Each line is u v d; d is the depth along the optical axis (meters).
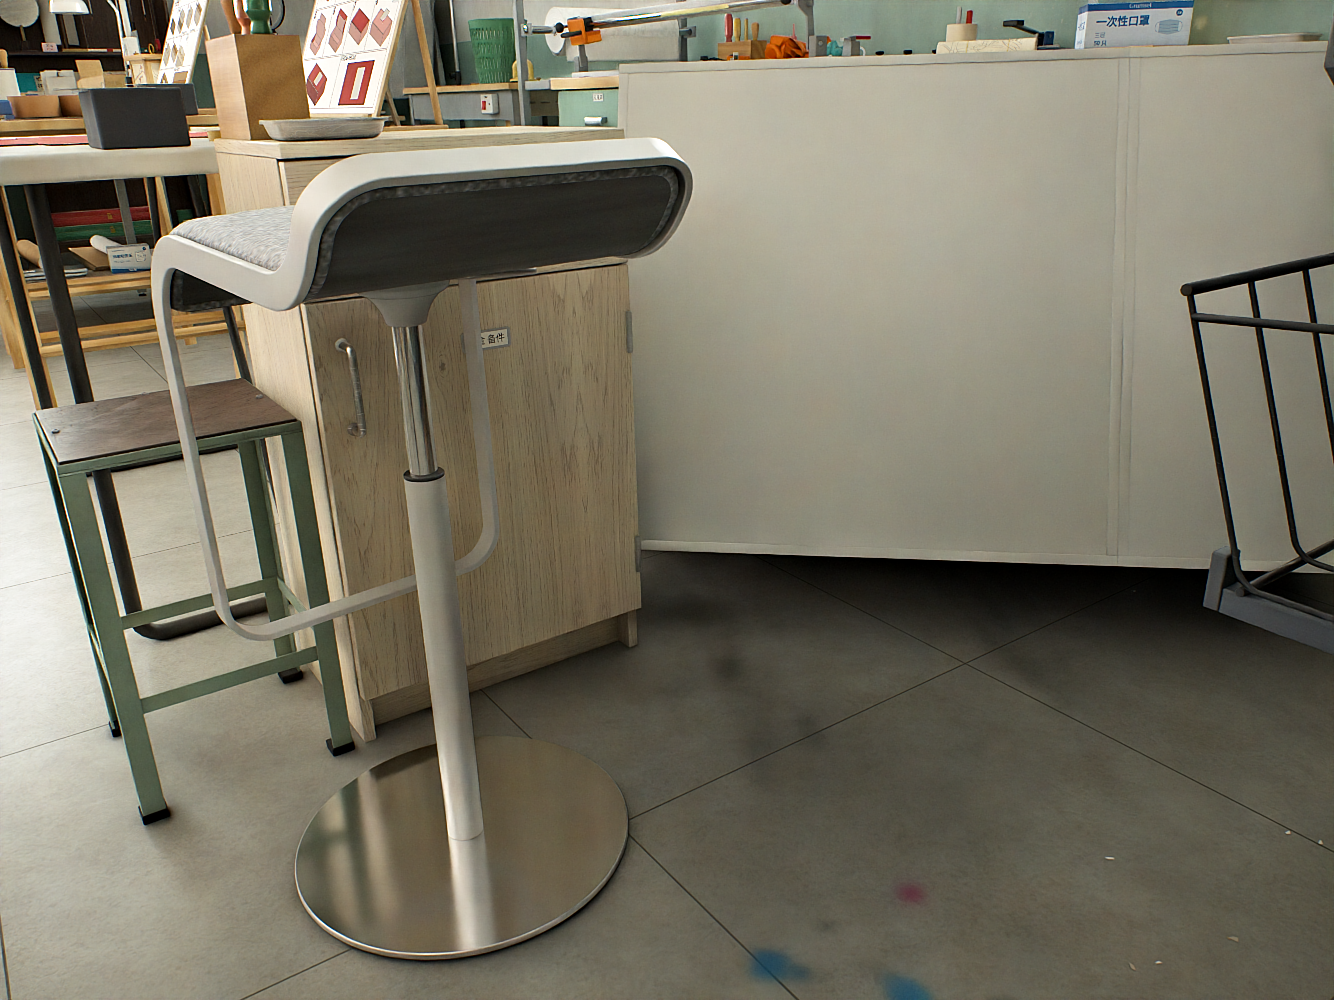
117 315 4.274
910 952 1.014
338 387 1.196
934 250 1.564
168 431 1.159
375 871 1.122
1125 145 1.526
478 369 1.221
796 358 1.592
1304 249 1.491
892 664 1.524
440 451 1.293
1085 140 1.535
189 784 1.295
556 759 1.305
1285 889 1.081
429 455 1.013
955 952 1.013
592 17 3.330
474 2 5.628
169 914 1.086
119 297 4.685
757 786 1.263
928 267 1.565
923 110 1.568
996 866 1.123
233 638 1.648
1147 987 0.968
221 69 1.229
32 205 1.387
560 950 1.027
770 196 1.599
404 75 5.895
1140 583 1.752
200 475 1.037
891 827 1.187
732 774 1.287
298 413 1.268
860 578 1.796
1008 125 1.551
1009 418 1.547
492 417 1.322
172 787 1.290
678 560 1.884
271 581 1.481
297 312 1.171
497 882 1.102
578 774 1.275
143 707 1.187
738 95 1.608
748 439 1.601
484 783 1.262
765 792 1.252
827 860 1.139
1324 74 1.489
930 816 1.203
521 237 0.809
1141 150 1.524
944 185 1.563
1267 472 1.495
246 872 1.143
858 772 1.284
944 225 1.562
